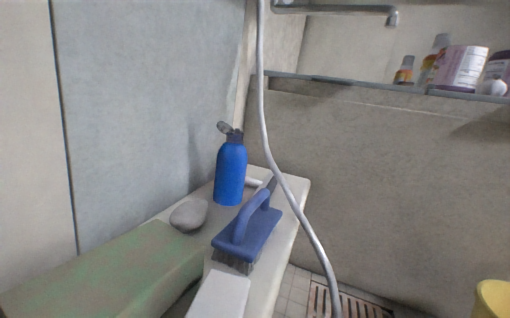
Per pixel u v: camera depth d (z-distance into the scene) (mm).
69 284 179
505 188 488
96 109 240
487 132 475
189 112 398
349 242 636
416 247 579
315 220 655
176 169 401
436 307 598
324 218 645
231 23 463
